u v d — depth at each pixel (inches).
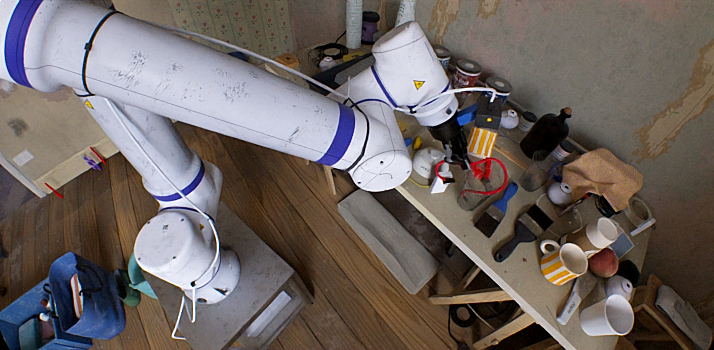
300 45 92.55
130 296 42.80
